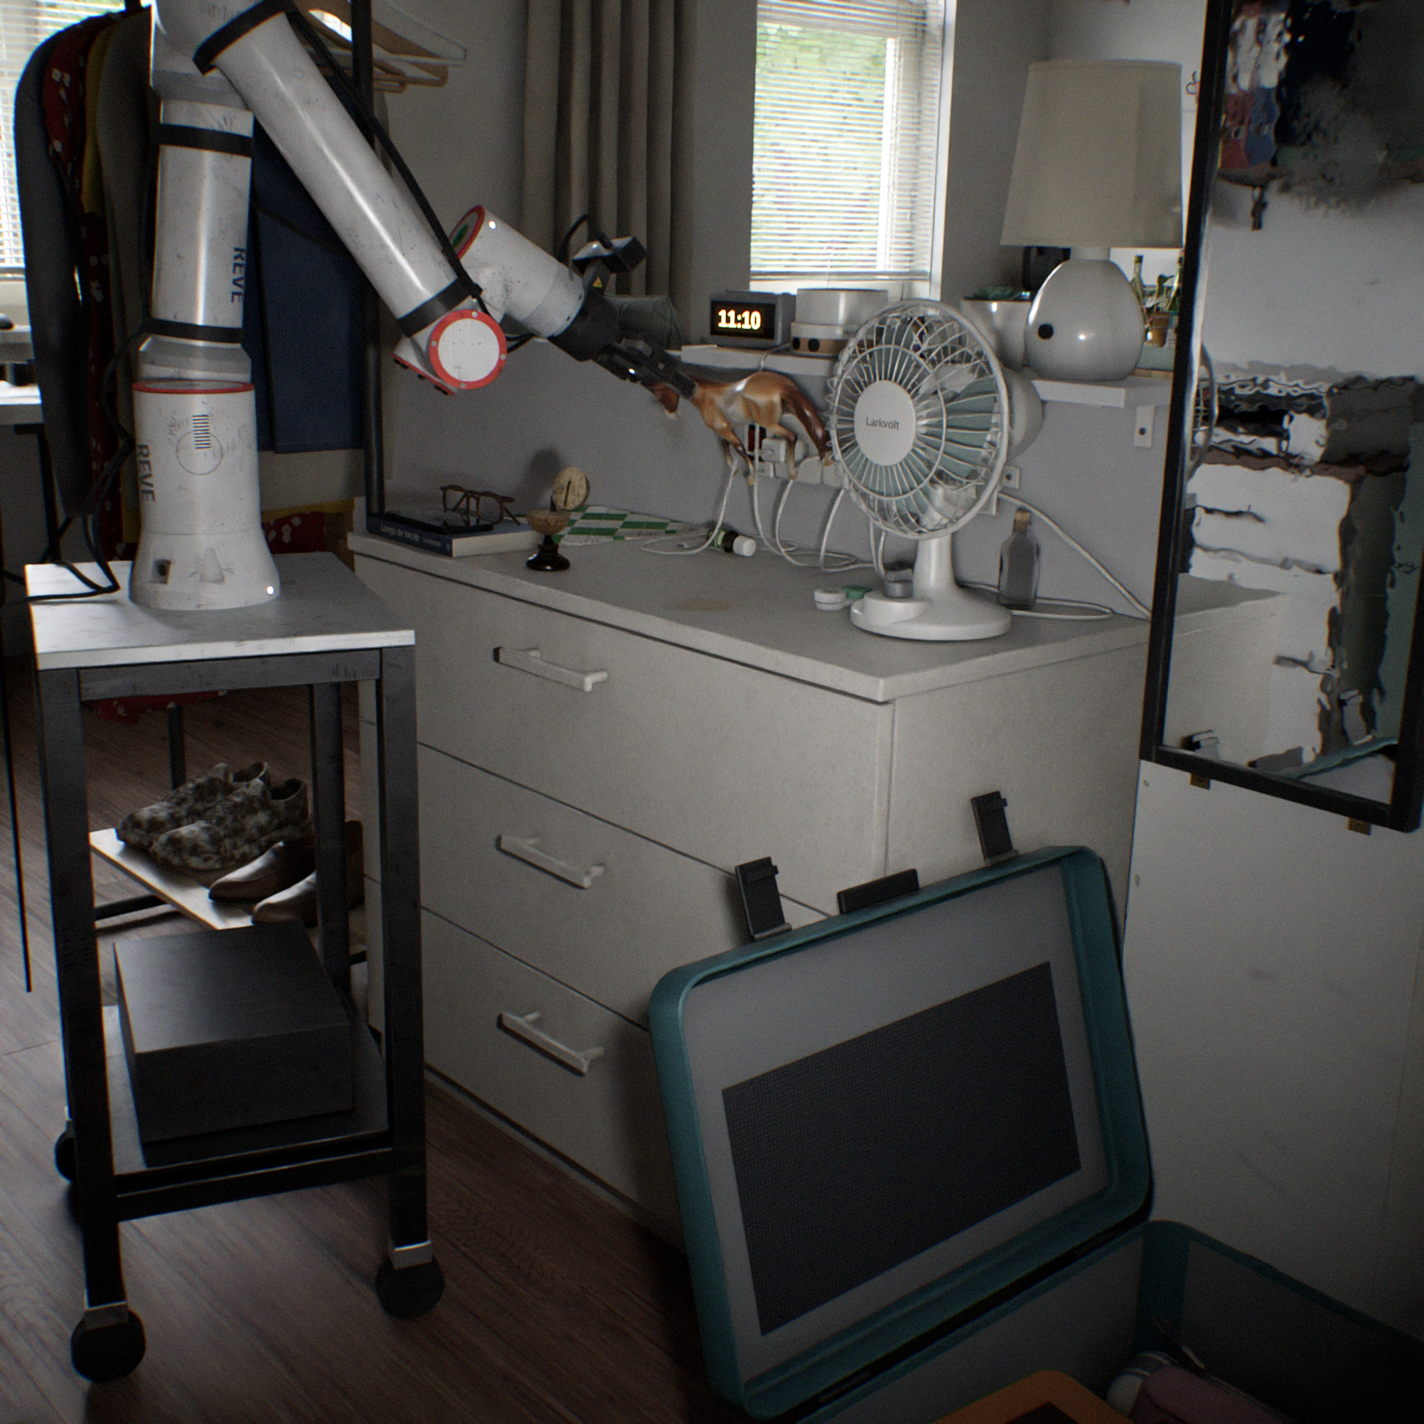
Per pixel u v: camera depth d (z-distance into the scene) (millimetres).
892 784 1579
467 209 5227
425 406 2808
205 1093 1763
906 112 6545
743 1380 1442
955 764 1632
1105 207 1664
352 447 2442
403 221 1723
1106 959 1735
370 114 1763
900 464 1700
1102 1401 1466
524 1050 2087
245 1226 2010
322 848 2093
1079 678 1732
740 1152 1455
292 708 4165
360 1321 1840
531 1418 1696
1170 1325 1586
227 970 1921
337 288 2373
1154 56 6414
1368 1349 1576
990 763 1666
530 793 1992
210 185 1778
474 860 2107
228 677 1603
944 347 2078
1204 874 1726
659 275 5594
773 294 2073
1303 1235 1704
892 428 1636
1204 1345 1716
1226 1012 1732
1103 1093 1762
